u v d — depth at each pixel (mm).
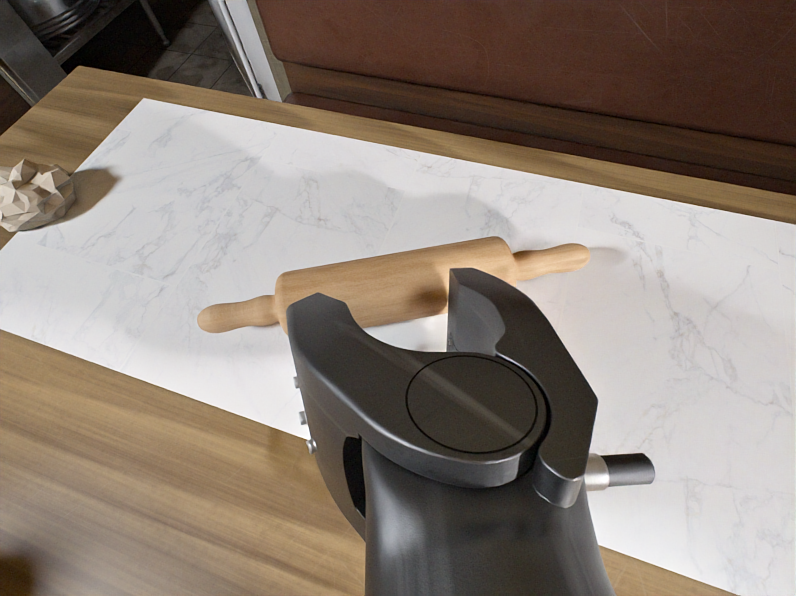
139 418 244
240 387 248
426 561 94
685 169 663
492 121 740
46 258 304
